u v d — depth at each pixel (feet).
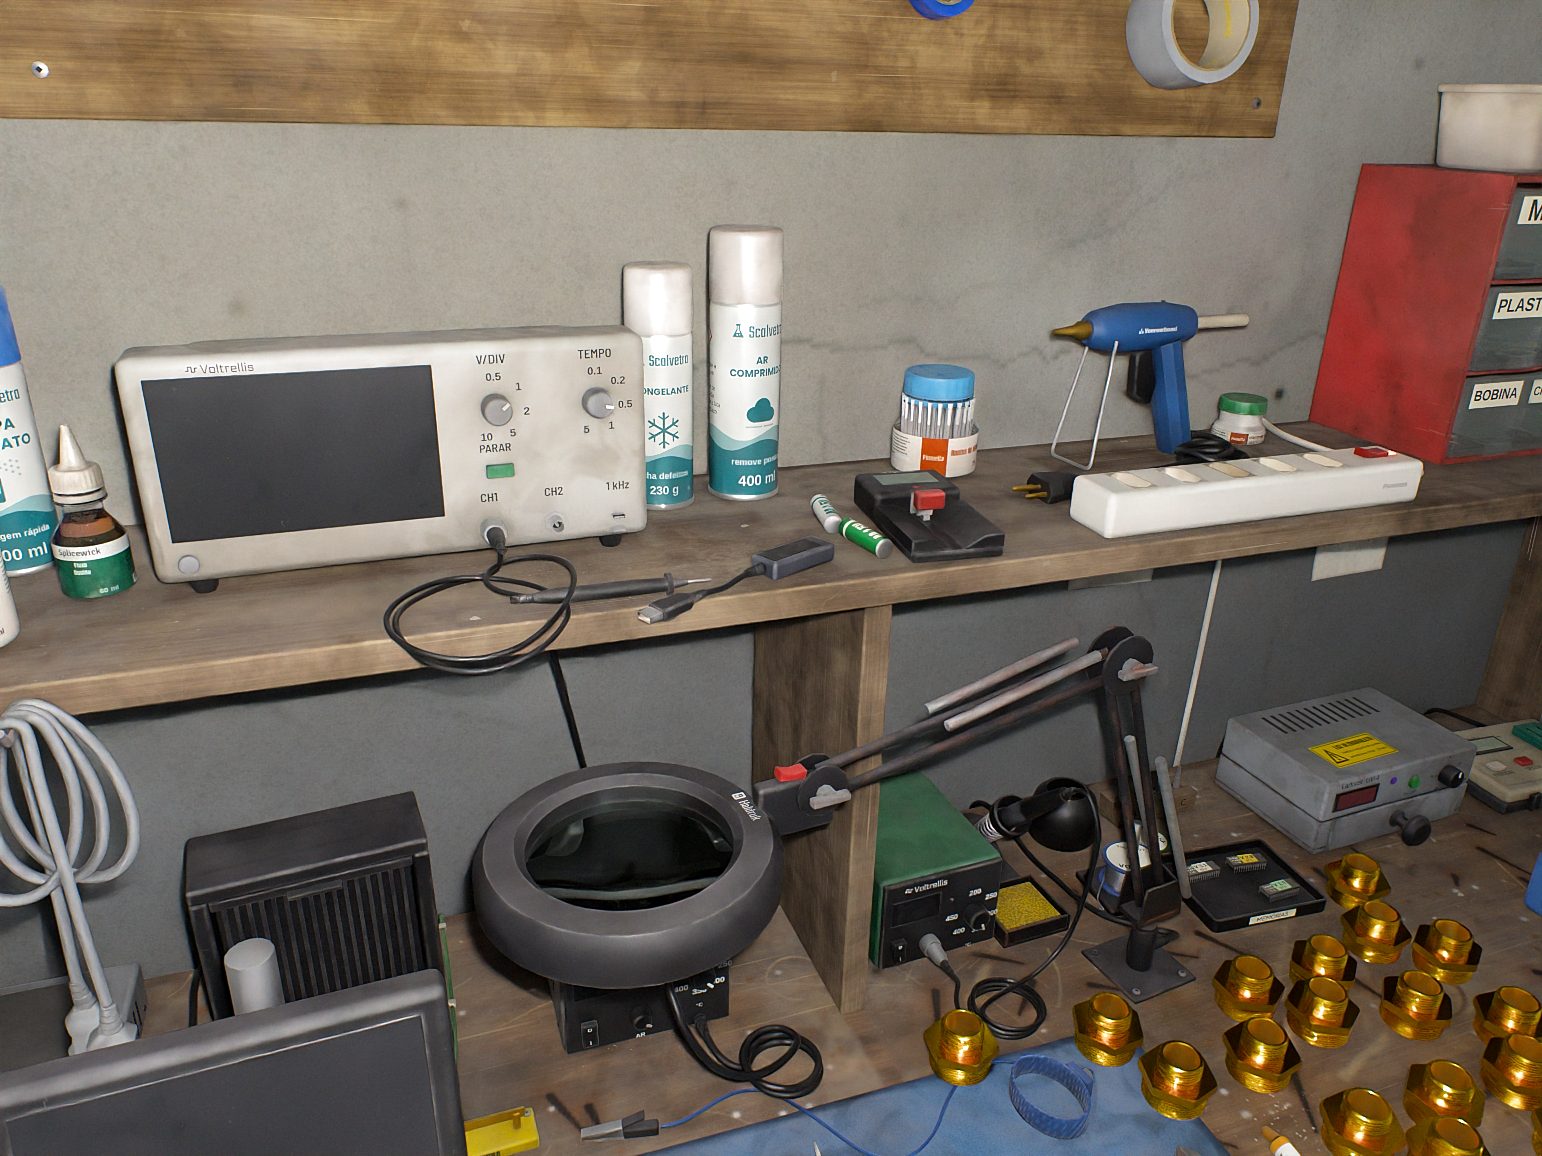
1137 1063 2.944
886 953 3.177
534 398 2.418
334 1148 1.618
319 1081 1.597
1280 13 3.423
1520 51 3.852
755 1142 2.693
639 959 2.032
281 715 3.201
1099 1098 2.837
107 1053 1.532
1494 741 4.276
